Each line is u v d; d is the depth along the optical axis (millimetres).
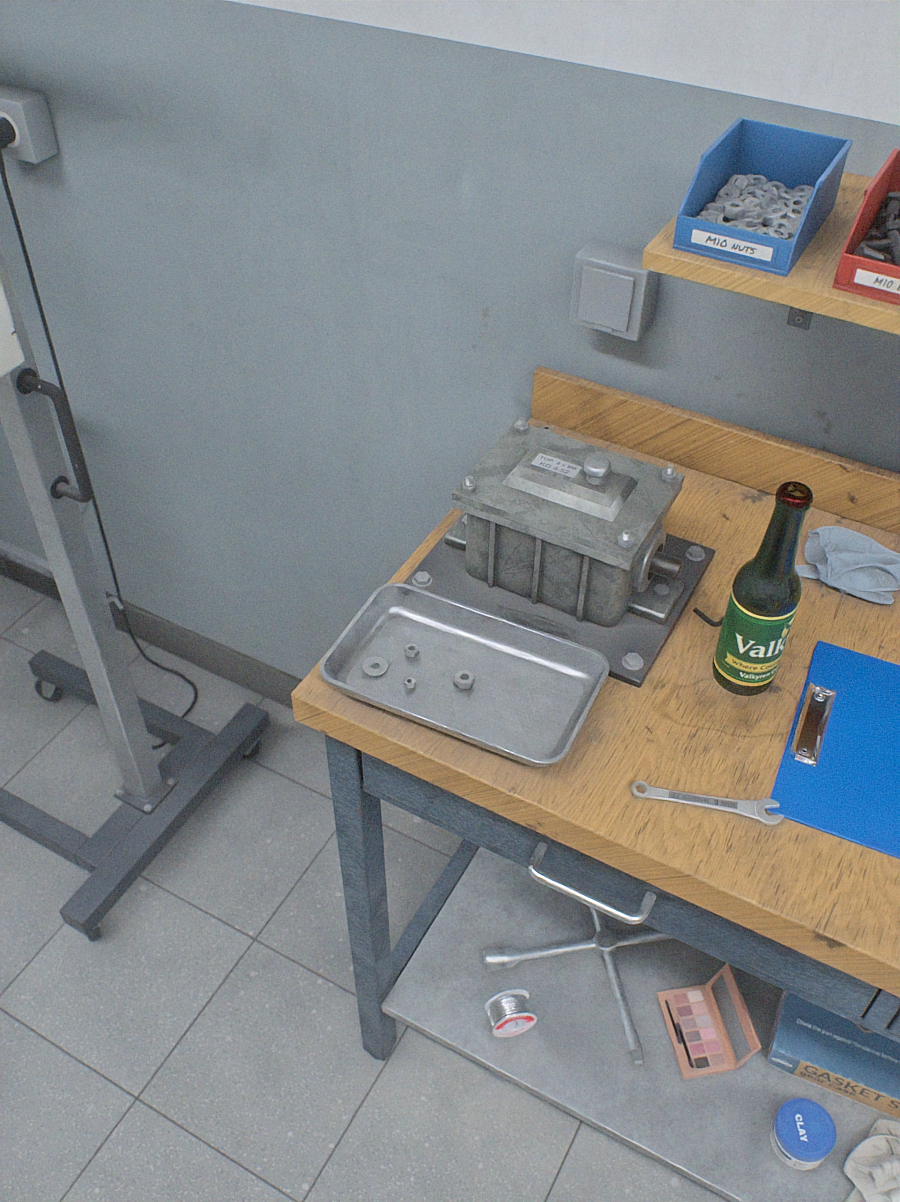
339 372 1503
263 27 1219
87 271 1634
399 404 1485
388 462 1568
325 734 1090
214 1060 1632
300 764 2040
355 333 1443
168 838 1809
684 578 1121
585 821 915
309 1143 1546
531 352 1319
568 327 1270
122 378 1756
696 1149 1357
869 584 1106
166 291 1575
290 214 1371
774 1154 1353
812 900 862
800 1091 1411
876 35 923
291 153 1310
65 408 1248
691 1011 1481
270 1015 1685
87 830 1928
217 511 1856
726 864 885
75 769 2025
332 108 1242
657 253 879
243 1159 1529
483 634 1048
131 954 1756
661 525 1088
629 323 1168
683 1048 1448
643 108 1065
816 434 1196
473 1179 1513
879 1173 1300
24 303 1762
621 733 984
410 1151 1539
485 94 1138
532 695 999
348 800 1153
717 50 996
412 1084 1609
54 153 1493
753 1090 1411
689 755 967
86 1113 1571
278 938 1780
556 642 1016
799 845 899
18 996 1700
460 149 1194
